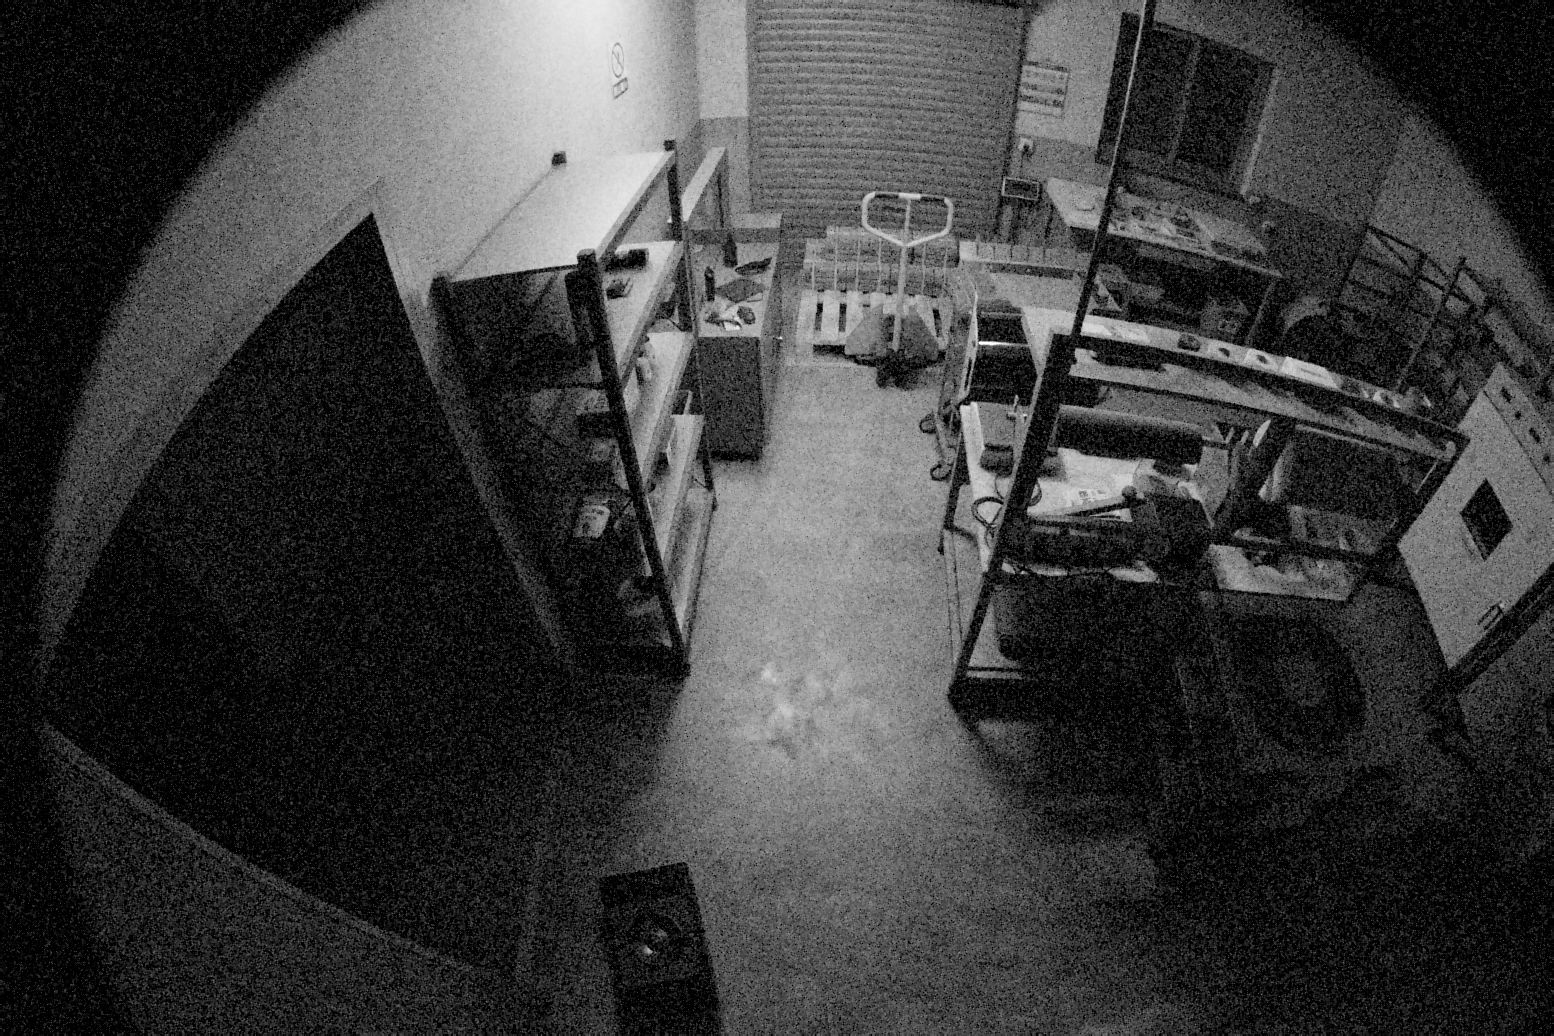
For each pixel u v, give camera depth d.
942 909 2.391
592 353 1.775
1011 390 3.101
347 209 0.940
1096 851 2.502
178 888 0.634
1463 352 2.901
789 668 2.892
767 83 3.421
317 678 2.788
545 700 2.782
